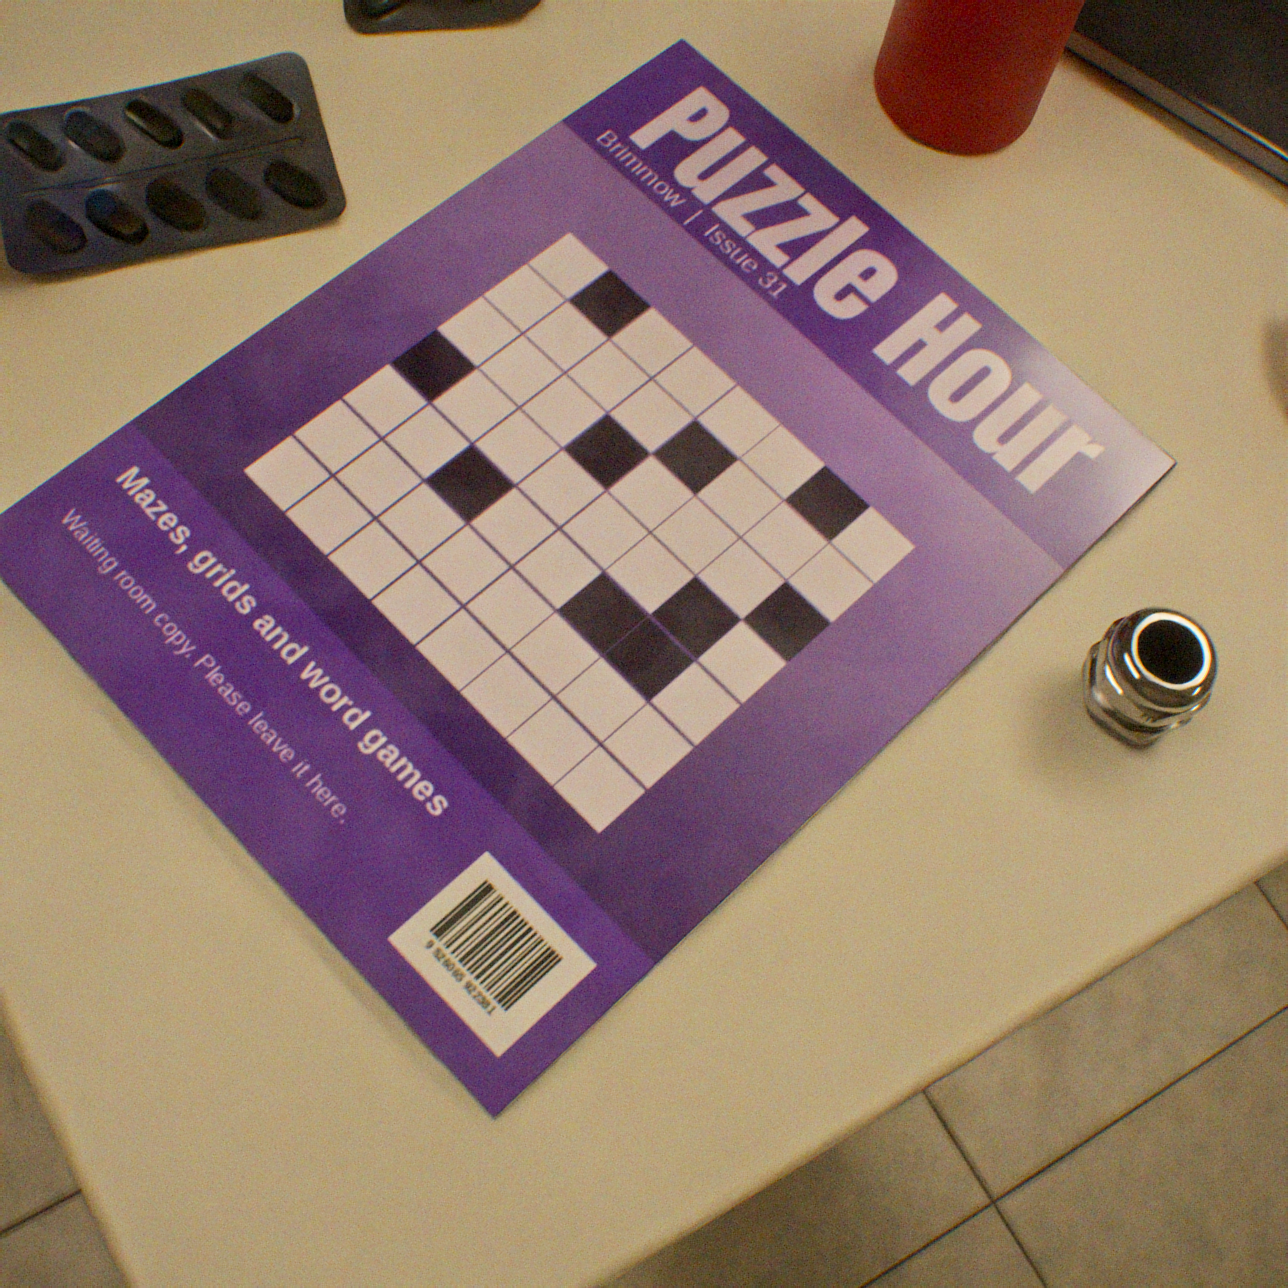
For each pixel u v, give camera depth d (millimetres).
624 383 493
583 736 449
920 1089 429
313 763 438
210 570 456
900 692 463
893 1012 434
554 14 553
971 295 519
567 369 493
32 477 467
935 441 496
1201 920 1242
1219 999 1219
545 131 533
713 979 432
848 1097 424
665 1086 420
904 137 548
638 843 439
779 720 456
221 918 425
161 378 484
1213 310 534
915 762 462
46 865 425
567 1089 417
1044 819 459
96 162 509
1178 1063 1197
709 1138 416
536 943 425
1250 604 493
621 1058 422
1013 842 456
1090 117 560
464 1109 413
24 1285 1059
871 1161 1148
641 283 507
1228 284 539
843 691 462
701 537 476
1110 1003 1210
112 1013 413
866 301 514
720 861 439
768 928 439
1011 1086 1179
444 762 442
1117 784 465
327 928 421
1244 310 535
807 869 446
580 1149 412
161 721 438
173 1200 397
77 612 447
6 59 523
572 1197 407
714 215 520
